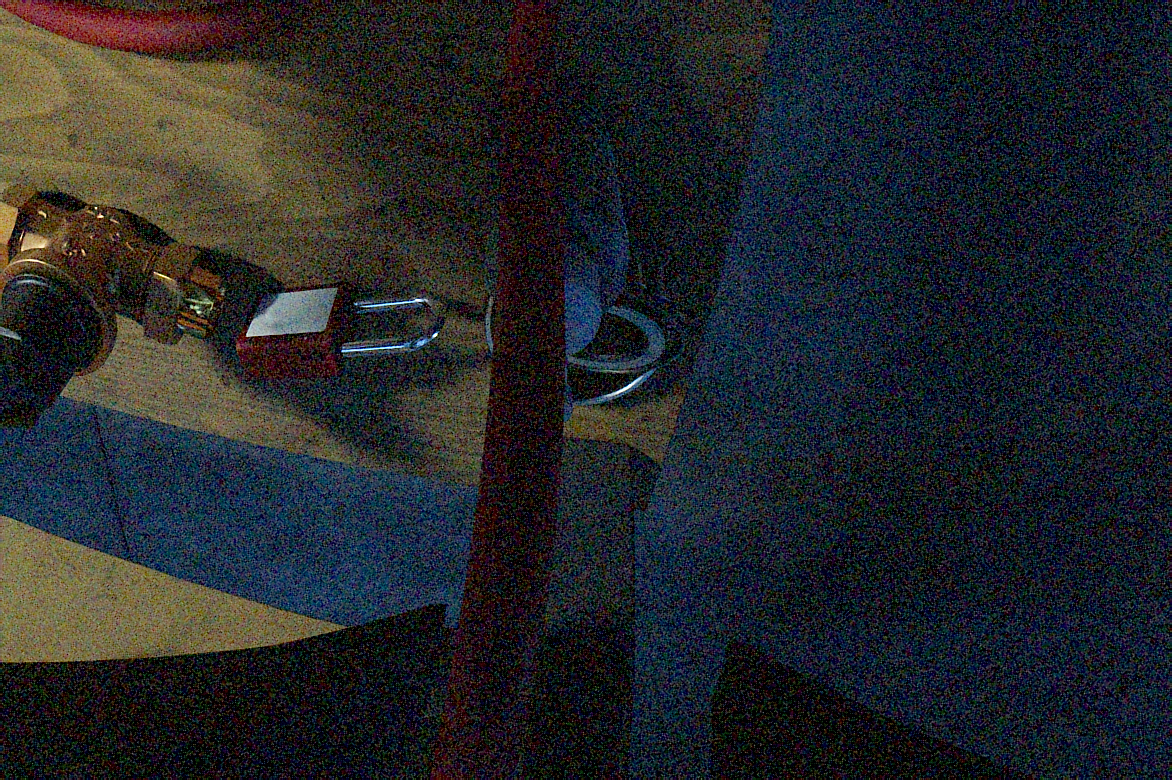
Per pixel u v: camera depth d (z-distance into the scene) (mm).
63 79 347
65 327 305
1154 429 454
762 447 1051
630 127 233
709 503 1154
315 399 361
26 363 289
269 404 377
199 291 326
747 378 1024
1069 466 620
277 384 368
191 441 1775
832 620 1076
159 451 1851
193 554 2000
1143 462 477
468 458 331
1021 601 738
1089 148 508
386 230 301
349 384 346
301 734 59
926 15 661
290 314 318
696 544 1203
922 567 903
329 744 63
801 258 901
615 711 195
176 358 394
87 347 317
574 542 254
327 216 312
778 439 1027
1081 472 598
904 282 801
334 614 1839
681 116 221
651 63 220
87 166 364
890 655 1004
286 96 297
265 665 66
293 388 365
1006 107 607
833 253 866
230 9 278
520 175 164
